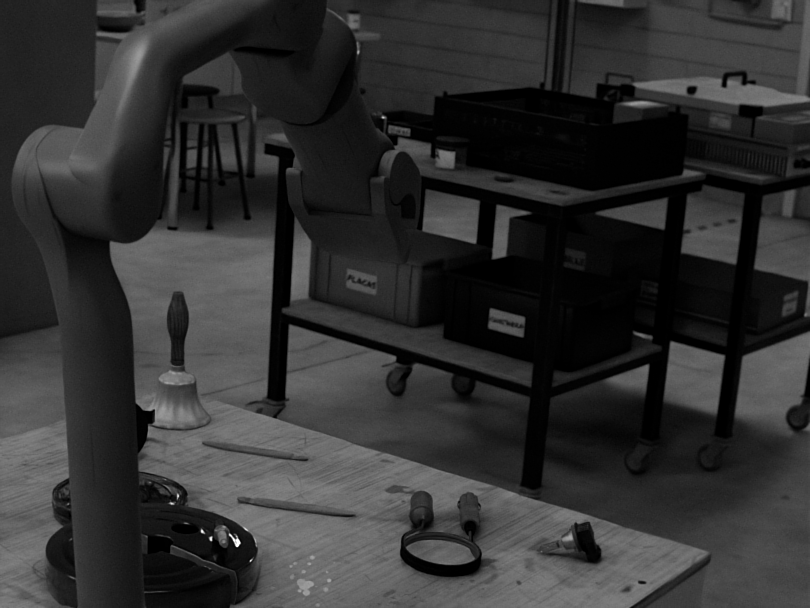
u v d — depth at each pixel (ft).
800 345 18.062
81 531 3.547
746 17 24.894
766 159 13.332
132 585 3.606
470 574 5.307
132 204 3.220
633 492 13.520
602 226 15.811
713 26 25.324
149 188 3.257
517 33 27.914
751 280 13.474
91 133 3.206
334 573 5.269
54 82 16.502
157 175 3.279
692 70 25.747
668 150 12.706
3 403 14.899
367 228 4.345
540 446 12.429
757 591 11.718
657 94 13.884
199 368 16.177
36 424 14.410
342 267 13.994
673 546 5.592
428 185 12.510
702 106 13.608
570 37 27.200
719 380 16.637
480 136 12.640
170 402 6.500
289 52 3.774
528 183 12.194
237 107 31.163
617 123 12.074
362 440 14.428
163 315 17.922
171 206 21.805
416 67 29.557
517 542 5.574
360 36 23.351
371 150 4.176
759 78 24.962
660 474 13.951
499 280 13.764
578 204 11.853
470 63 28.719
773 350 17.809
